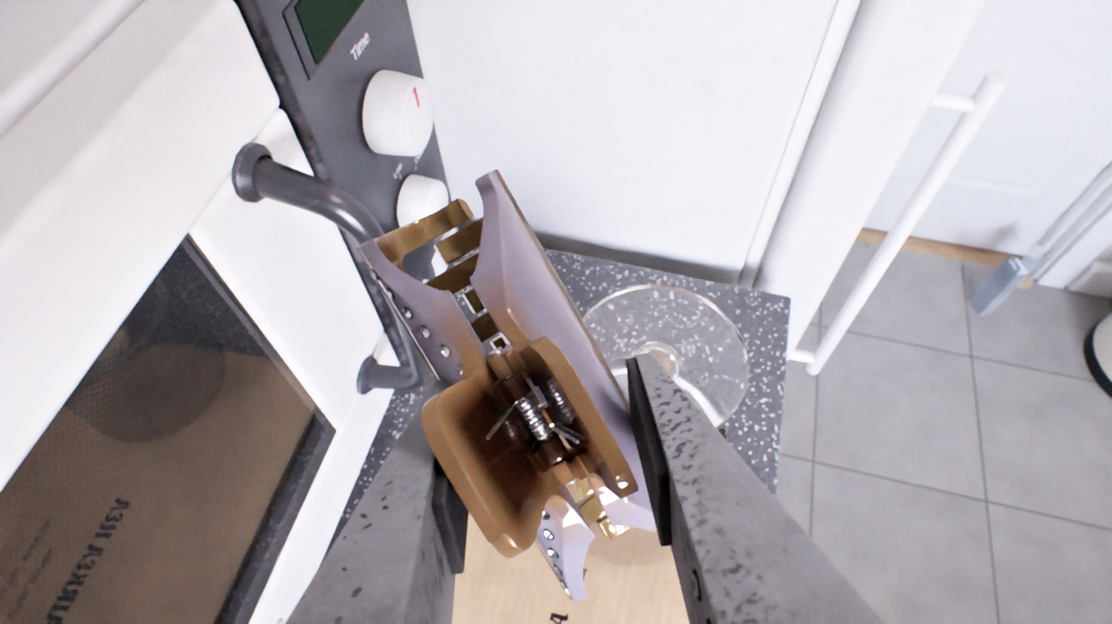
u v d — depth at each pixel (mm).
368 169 309
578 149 418
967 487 1288
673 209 441
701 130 382
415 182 348
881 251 483
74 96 175
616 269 464
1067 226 1458
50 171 159
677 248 472
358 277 320
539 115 403
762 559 81
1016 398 1395
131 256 181
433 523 100
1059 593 1177
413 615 83
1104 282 1506
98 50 186
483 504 104
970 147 1396
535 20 350
